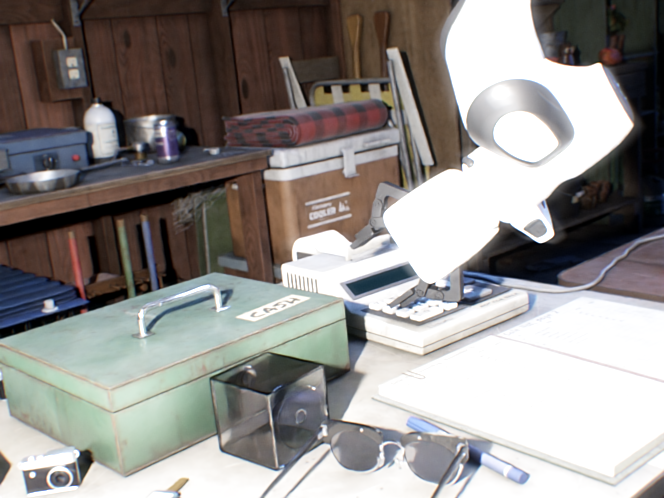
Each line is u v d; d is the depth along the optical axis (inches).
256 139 113.94
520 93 31.89
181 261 133.48
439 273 38.92
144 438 31.73
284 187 110.16
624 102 33.52
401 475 29.77
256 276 111.75
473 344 39.66
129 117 124.74
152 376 31.70
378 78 126.86
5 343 36.58
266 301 38.93
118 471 31.50
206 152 109.56
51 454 30.81
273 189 111.48
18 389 36.45
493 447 31.10
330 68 143.98
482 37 33.87
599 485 27.91
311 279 45.49
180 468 31.83
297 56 144.56
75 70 112.69
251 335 34.90
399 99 125.89
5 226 112.42
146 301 40.80
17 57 112.85
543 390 34.02
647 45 190.67
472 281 46.12
